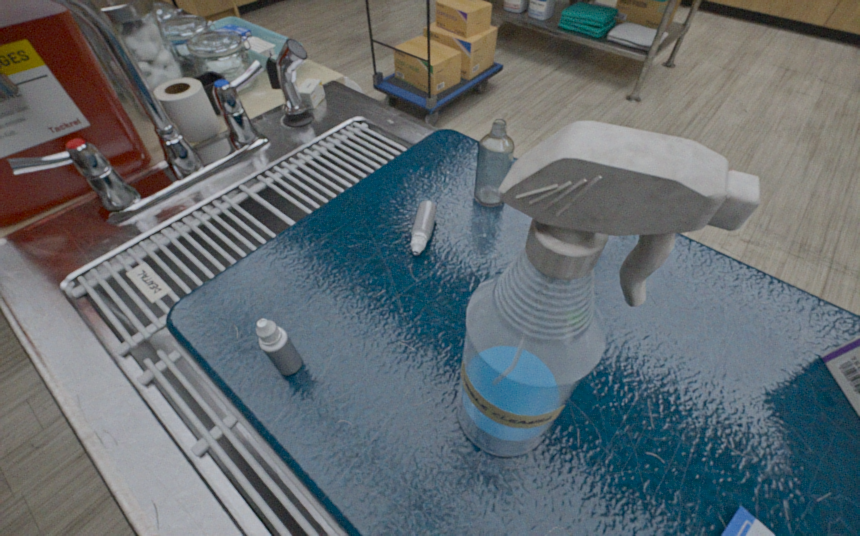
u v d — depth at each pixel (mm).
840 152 2203
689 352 400
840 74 2772
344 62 2894
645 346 404
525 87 2661
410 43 2316
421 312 429
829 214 1894
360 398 370
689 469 332
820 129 2345
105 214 556
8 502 1149
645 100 2555
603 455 339
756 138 2288
